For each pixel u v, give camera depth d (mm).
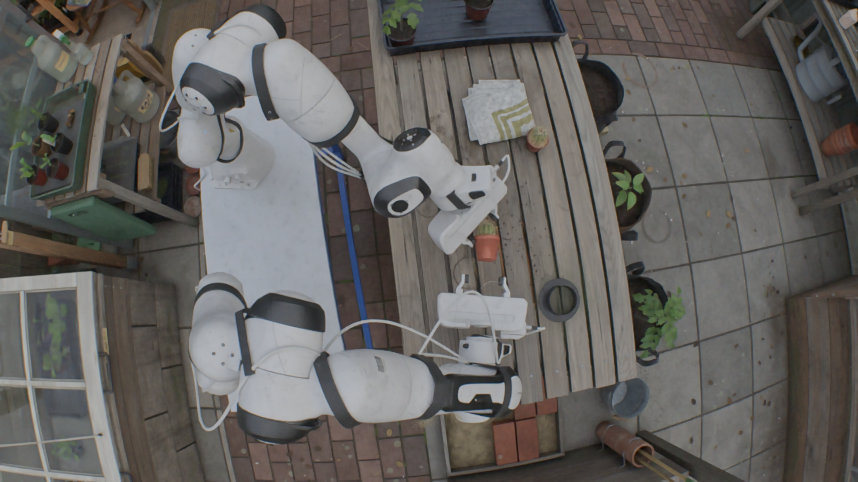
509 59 1126
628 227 1464
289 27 2047
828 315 1419
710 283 1808
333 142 676
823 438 1345
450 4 1155
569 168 1074
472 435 1693
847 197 1438
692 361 1752
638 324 1457
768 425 1673
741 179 1891
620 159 1509
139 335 1468
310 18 2053
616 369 999
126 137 1538
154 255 1864
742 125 1939
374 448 1722
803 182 1890
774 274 1807
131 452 1215
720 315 1782
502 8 1152
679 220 1861
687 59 2015
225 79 541
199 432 1729
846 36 1191
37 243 1146
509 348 924
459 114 1099
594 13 2049
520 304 904
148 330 1542
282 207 1165
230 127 942
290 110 593
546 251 1041
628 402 1673
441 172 764
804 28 1765
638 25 2041
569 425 1724
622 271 1031
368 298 1824
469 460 1675
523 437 1633
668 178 1895
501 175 1072
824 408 1379
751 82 1992
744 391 1714
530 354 1003
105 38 2099
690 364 1750
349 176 1908
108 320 1276
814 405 1460
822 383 1422
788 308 1745
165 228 1885
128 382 1323
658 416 1716
